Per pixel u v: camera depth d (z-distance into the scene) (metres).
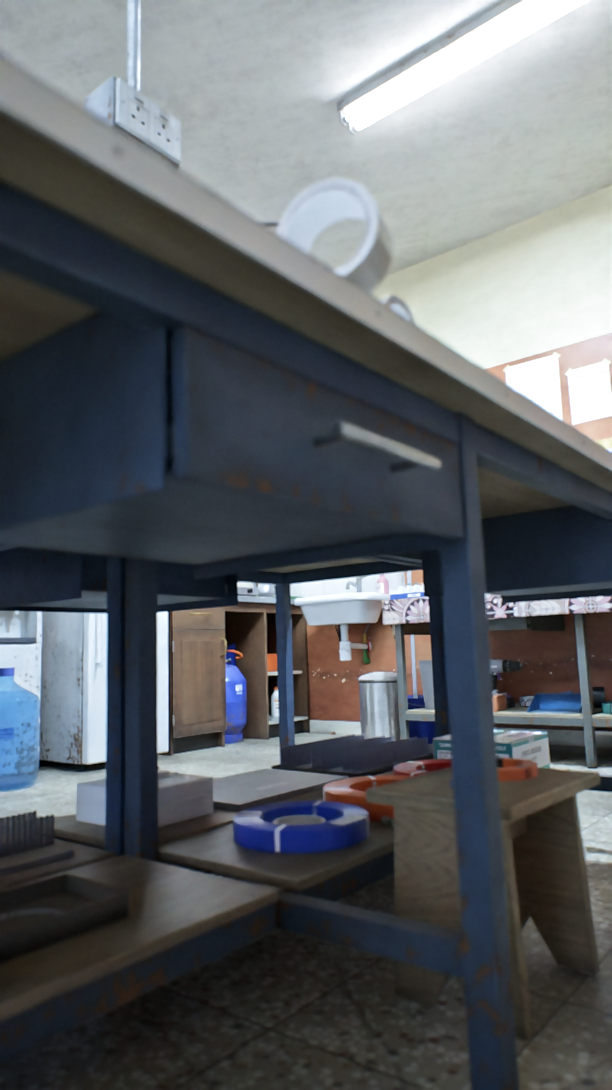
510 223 4.154
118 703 1.231
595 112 3.309
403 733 3.551
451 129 3.387
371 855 1.156
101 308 0.509
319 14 2.755
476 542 0.872
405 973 1.069
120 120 1.299
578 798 2.428
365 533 0.861
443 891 1.040
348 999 1.074
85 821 1.429
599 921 1.344
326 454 0.649
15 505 0.647
